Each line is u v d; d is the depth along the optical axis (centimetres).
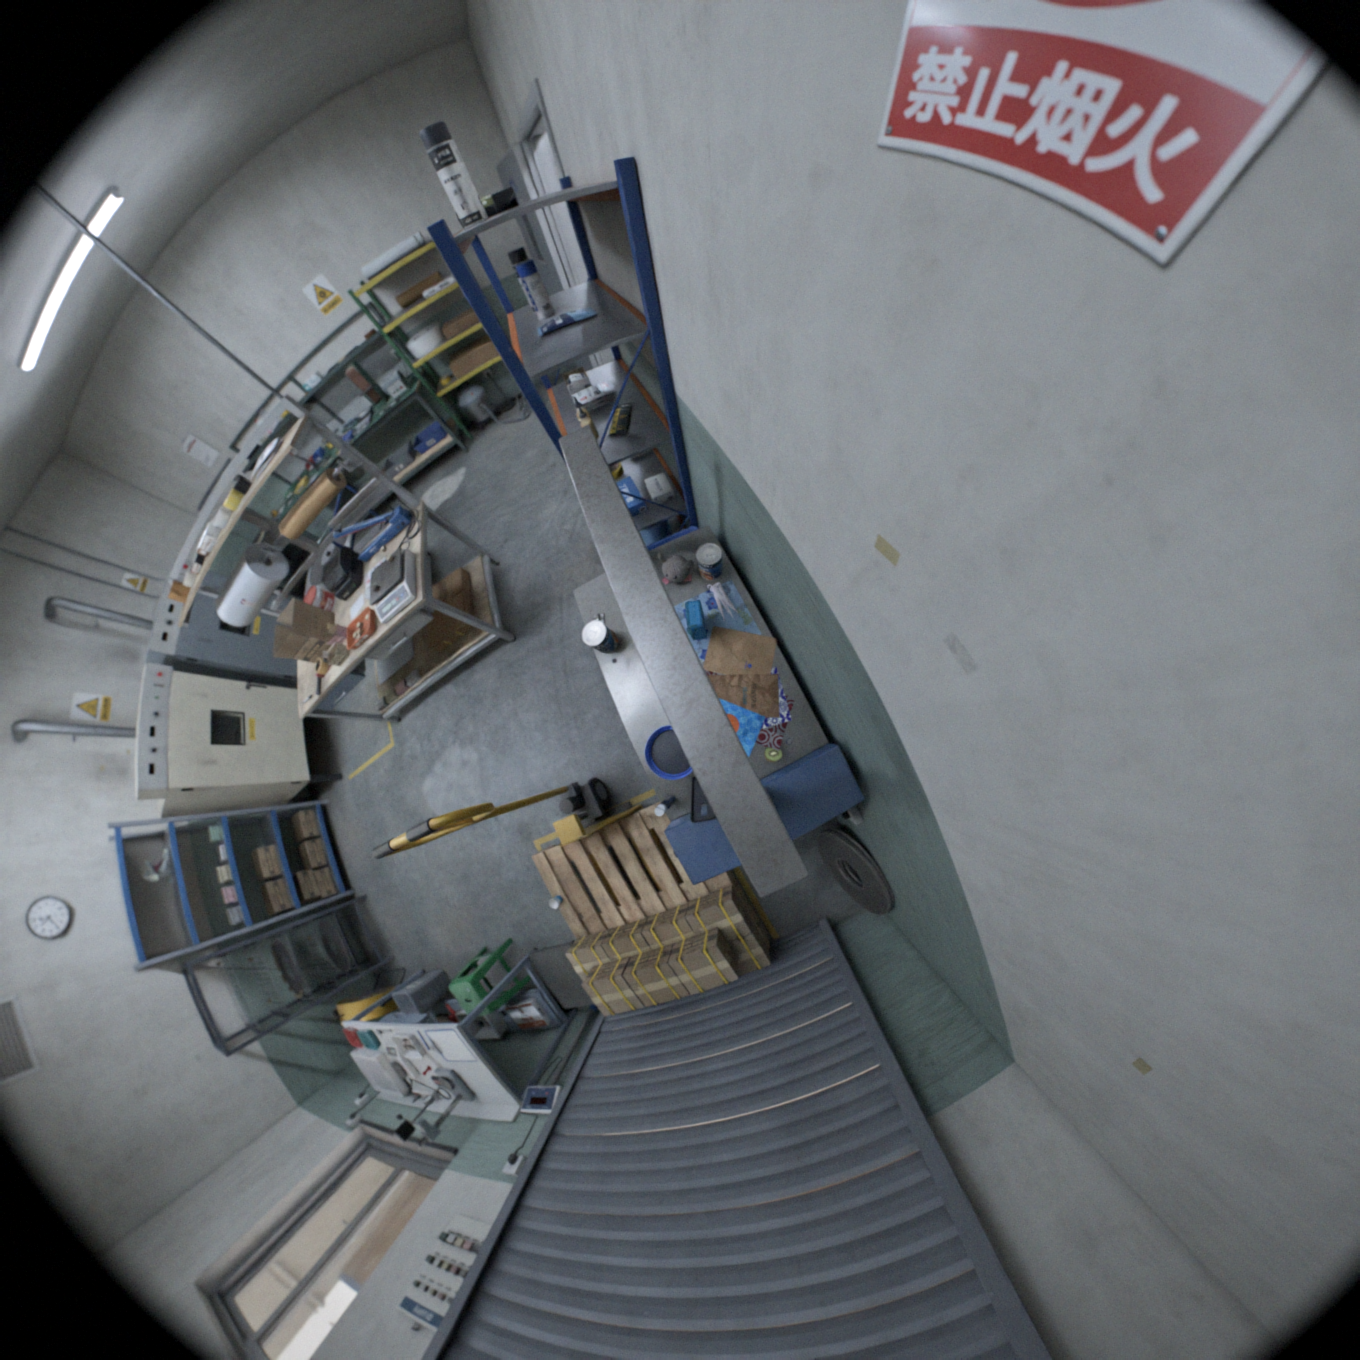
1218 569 6.2
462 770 169.9
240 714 84.4
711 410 59.8
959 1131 29.5
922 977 91.1
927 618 35.5
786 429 40.6
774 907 158.7
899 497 29.4
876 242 11.1
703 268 27.7
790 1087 63.1
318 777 141.4
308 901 110.8
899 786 66.1
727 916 130.6
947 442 20.1
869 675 58.4
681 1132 52.5
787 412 37.7
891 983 96.5
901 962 105.0
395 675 161.7
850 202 9.2
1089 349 6.8
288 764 114.8
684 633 44.4
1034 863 29.1
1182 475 6.2
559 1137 49.0
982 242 6.5
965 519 23.2
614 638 99.4
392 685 160.5
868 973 108.4
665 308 45.4
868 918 146.6
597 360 170.5
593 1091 73.8
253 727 92.6
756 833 40.0
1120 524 10.9
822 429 33.8
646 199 21.4
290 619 84.1
